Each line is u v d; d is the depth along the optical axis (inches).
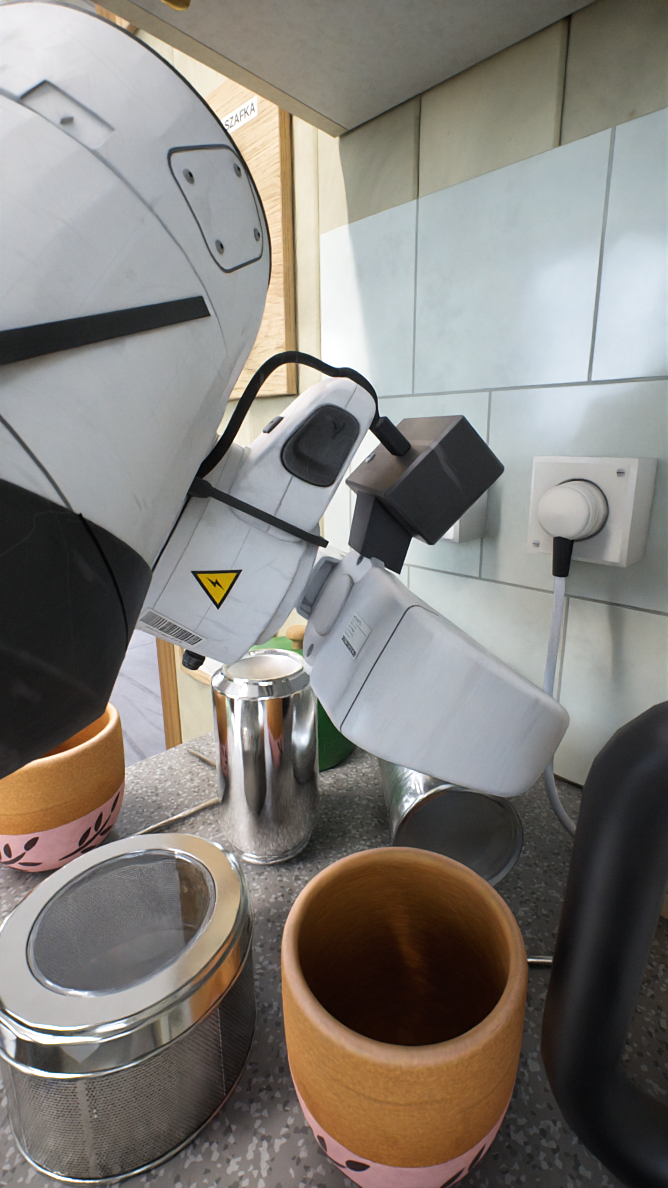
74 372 3.44
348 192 18.85
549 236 14.49
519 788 7.27
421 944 9.71
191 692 33.48
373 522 9.39
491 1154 8.07
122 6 13.04
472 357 16.62
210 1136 8.27
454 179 16.15
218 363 5.01
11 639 2.87
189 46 14.35
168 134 4.54
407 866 9.45
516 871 13.39
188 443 4.69
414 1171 6.68
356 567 10.01
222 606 7.84
